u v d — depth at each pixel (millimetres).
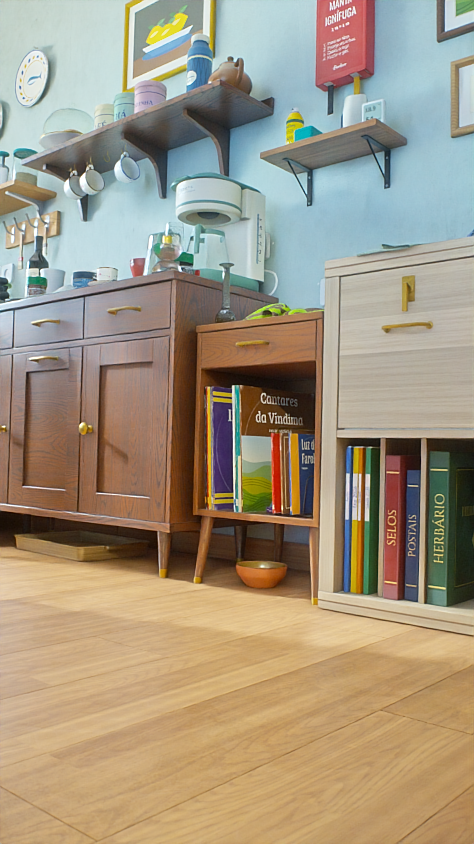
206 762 824
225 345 1900
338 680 1136
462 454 1563
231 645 1329
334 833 673
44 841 645
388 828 683
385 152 2072
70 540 2648
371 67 2097
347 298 1646
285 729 929
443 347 1494
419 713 996
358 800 739
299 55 2286
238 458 1880
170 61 2652
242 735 906
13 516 3150
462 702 1043
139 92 2461
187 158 2584
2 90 3386
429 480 1544
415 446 1709
